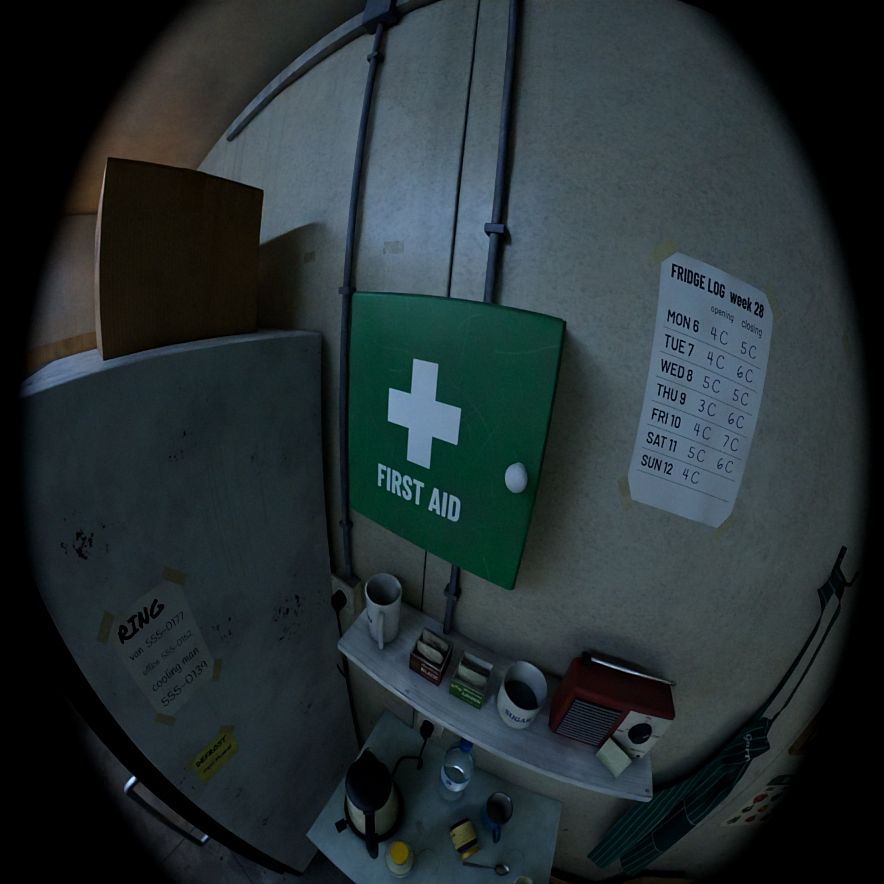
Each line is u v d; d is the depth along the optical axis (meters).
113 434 0.185
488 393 0.307
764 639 0.263
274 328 0.581
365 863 0.416
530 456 0.301
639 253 0.287
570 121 0.275
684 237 0.249
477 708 0.430
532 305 0.372
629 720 0.310
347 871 0.387
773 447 0.232
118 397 0.186
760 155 0.145
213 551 0.358
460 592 0.537
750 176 0.166
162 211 0.225
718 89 0.147
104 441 0.174
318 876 0.660
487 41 0.277
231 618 0.399
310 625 0.629
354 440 0.413
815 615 0.192
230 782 0.364
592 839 0.580
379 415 0.380
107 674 0.157
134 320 0.231
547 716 0.417
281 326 0.622
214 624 0.361
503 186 0.329
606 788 0.293
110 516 0.186
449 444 0.342
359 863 0.413
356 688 0.884
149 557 0.245
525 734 0.391
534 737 0.385
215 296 0.366
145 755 0.189
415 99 0.355
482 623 0.539
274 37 0.328
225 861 0.517
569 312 0.351
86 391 0.143
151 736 0.209
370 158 0.419
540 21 0.233
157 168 0.190
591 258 0.319
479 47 0.286
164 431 0.258
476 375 0.308
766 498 0.248
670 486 0.330
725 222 0.210
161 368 0.240
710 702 0.334
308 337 0.486
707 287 0.248
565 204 0.315
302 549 0.573
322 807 0.762
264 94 0.463
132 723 0.180
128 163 0.144
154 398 0.237
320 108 0.433
